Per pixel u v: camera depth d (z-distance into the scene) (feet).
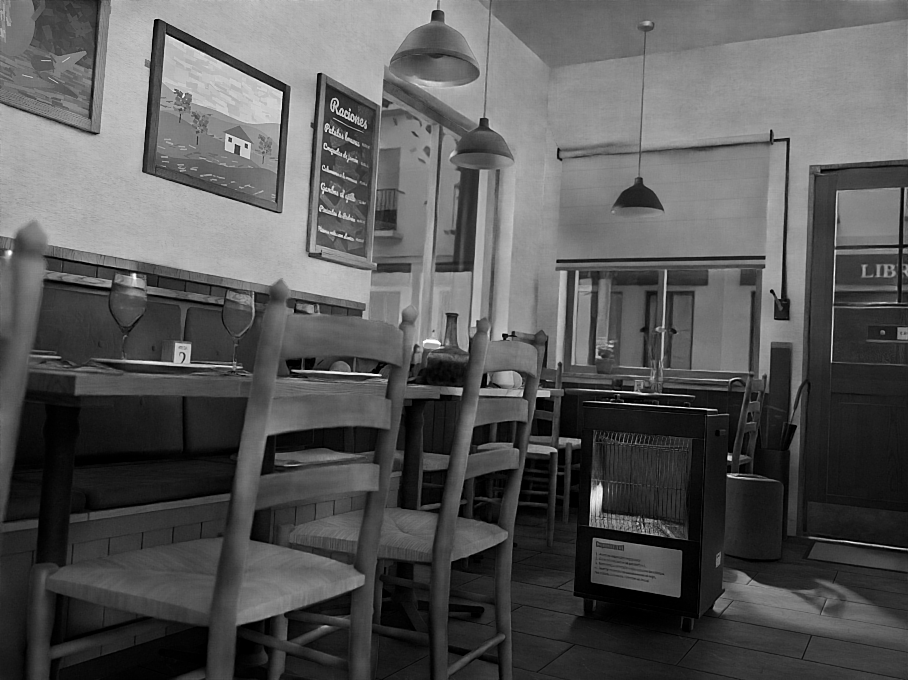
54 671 5.027
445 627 5.248
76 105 7.973
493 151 12.229
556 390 12.690
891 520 14.586
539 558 12.128
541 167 18.092
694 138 16.717
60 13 7.797
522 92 17.119
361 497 9.541
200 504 7.343
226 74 9.700
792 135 15.829
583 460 9.368
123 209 8.534
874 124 15.163
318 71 11.262
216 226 9.684
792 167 15.788
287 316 3.774
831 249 15.367
